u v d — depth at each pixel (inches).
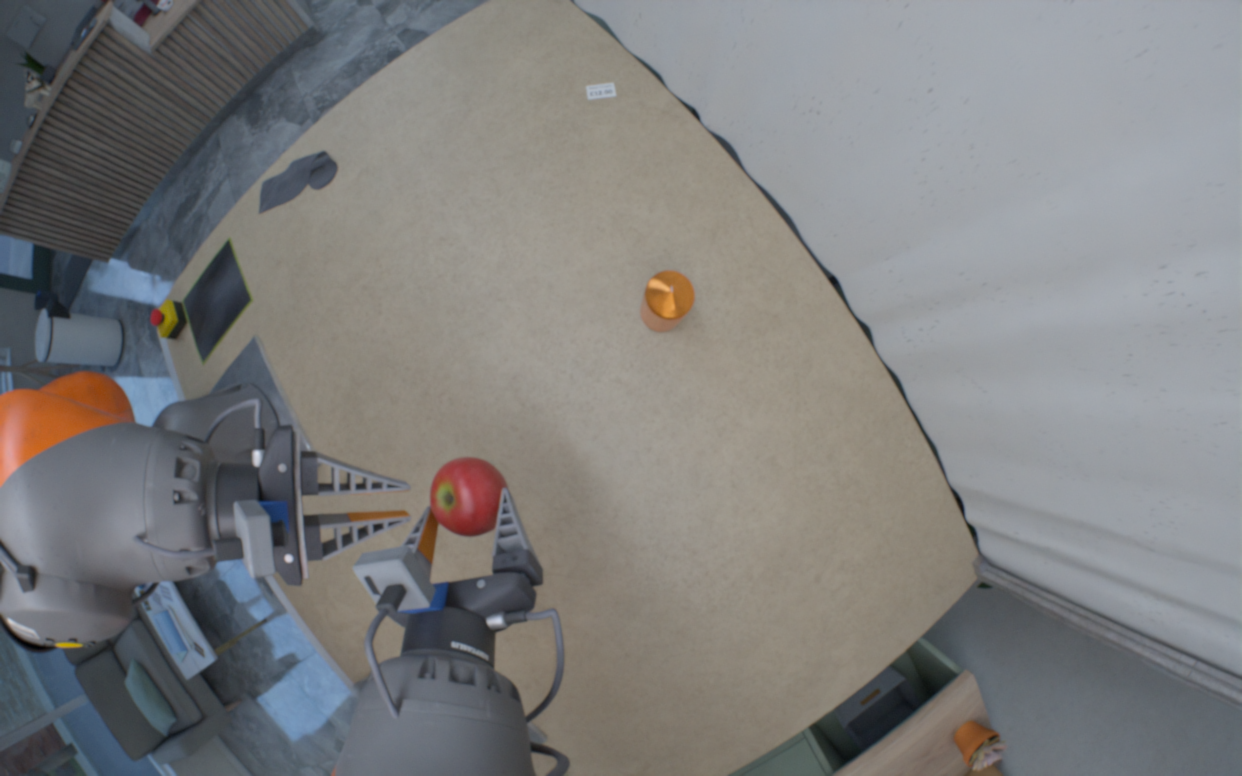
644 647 26.64
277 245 27.38
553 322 27.36
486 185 27.65
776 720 26.45
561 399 27.20
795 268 27.66
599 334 27.37
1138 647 9.54
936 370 22.73
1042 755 20.38
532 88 27.97
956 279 16.90
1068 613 16.22
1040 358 14.16
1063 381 13.36
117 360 57.79
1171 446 7.77
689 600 26.80
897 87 13.27
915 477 27.24
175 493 6.11
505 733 6.40
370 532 10.72
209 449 7.93
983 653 40.23
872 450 27.28
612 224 27.63
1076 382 12.58
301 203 27.51
